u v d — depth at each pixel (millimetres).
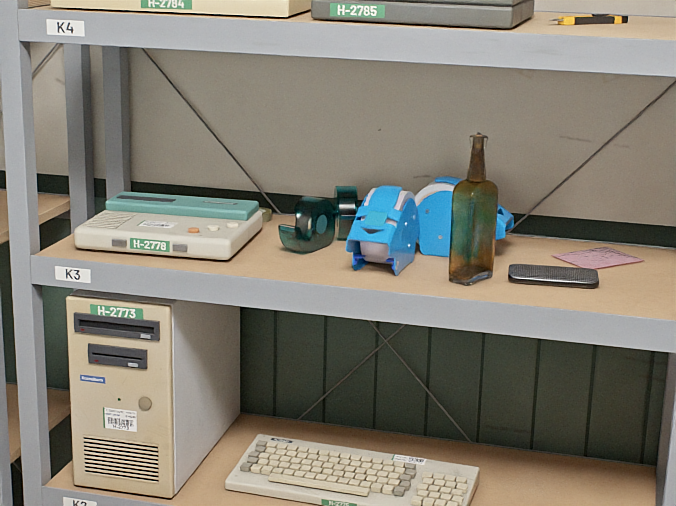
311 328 2244
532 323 1709
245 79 2146
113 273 1859
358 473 2007
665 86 1966
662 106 1975
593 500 2002
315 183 2164
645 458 2146
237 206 1999
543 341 2136
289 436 2215
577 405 2152
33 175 1876
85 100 2193
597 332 1688
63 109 2252
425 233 1935
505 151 2061
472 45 1626
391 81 2079
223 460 2114
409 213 1855
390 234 1784
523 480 2066
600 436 2155
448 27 1677
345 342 2233
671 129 1981
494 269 1879
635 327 1672
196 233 1891
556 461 2140
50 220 2324
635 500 2005
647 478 2084
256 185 2175
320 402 2280
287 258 1911
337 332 2232
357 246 1846
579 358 2127
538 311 1702
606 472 2102
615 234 2051
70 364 1939
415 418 2239
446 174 2098
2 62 1811
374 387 2244
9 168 1856
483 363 2177
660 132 1987
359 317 1774
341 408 2272
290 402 2296
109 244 1903
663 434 2073
